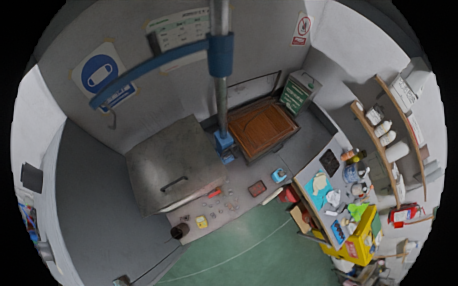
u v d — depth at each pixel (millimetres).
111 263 161
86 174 278
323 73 773
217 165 534
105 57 216
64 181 147
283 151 915
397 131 310
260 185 809
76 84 182
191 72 529
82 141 302
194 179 507
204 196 778
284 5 333
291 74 806
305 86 758
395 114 295
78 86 195
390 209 359
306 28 515
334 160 872
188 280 987
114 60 254
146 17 202
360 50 346
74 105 224
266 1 304
